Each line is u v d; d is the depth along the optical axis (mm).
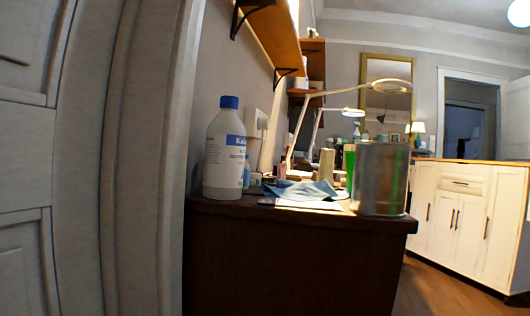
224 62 657
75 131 376
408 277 1990
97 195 434
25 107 282
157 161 426
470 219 1824
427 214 2266
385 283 447
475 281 1808
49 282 325
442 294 1651
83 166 399
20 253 285
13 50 257
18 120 274
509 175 1520
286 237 480
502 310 1343
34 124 300
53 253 339
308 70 2169
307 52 1776
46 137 322
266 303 486
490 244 1605
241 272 495
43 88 318
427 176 2356
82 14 348
